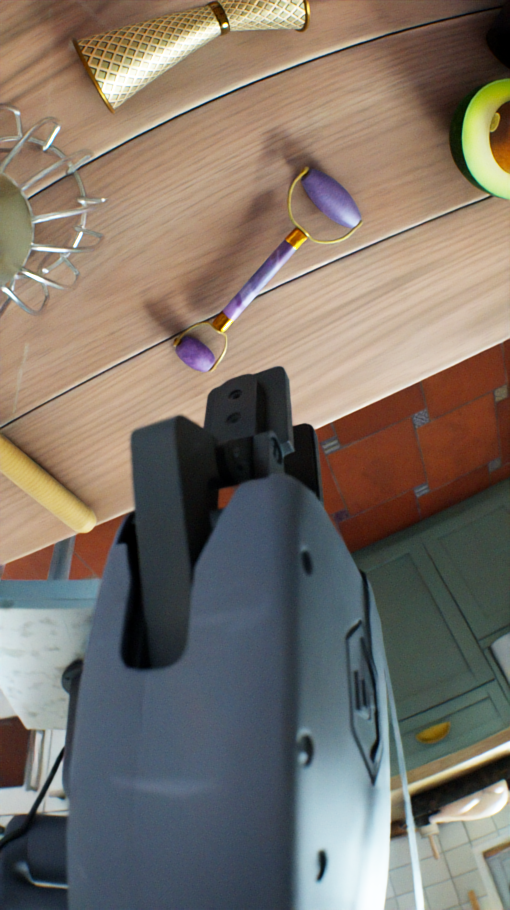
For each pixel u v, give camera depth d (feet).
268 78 0.745
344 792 0.229
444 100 0.777
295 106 0.775
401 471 5.248
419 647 4.287
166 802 0.196
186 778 0.201
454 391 4.762
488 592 4.364
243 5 0.588
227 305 0.940
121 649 0.274
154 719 0.231
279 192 0.860
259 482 0.321
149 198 0.842
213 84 0.742
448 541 5.087
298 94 0.763
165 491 0.319
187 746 0.213
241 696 0.222
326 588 0.308
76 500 1.138
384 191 0.873
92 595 1.994
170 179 0.827
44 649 2.062
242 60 0.722
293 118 0.787
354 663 0.331
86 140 0.770
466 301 1.016
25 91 0.705
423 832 3.917
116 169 0.806
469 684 3.725
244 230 0.893
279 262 0.889
